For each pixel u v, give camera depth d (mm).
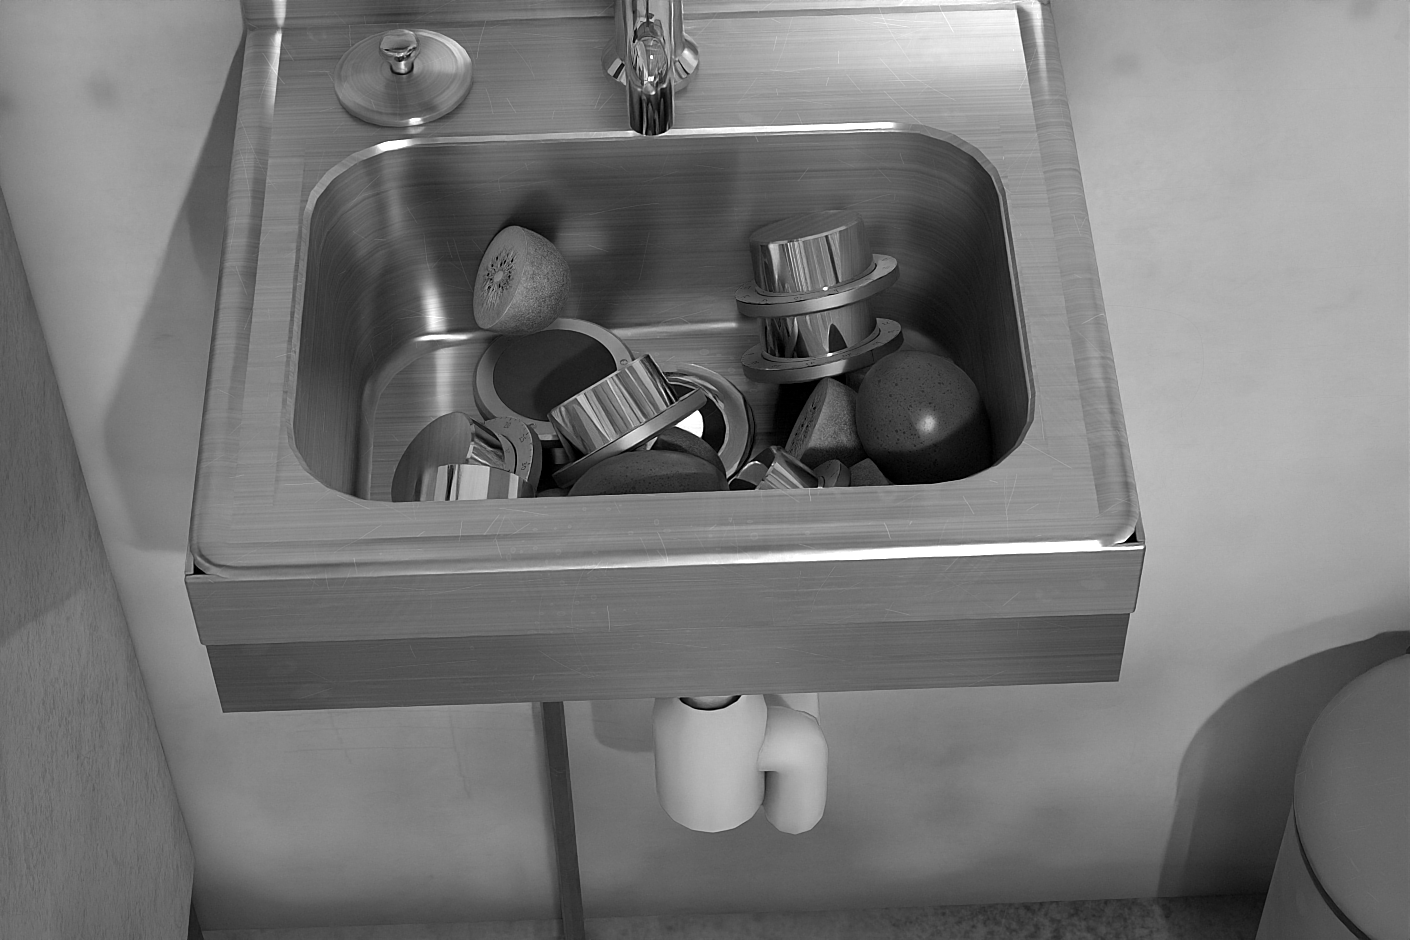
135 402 1586
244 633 1164
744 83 1326
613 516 1152
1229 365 1591
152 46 1383
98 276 1507
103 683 1656
